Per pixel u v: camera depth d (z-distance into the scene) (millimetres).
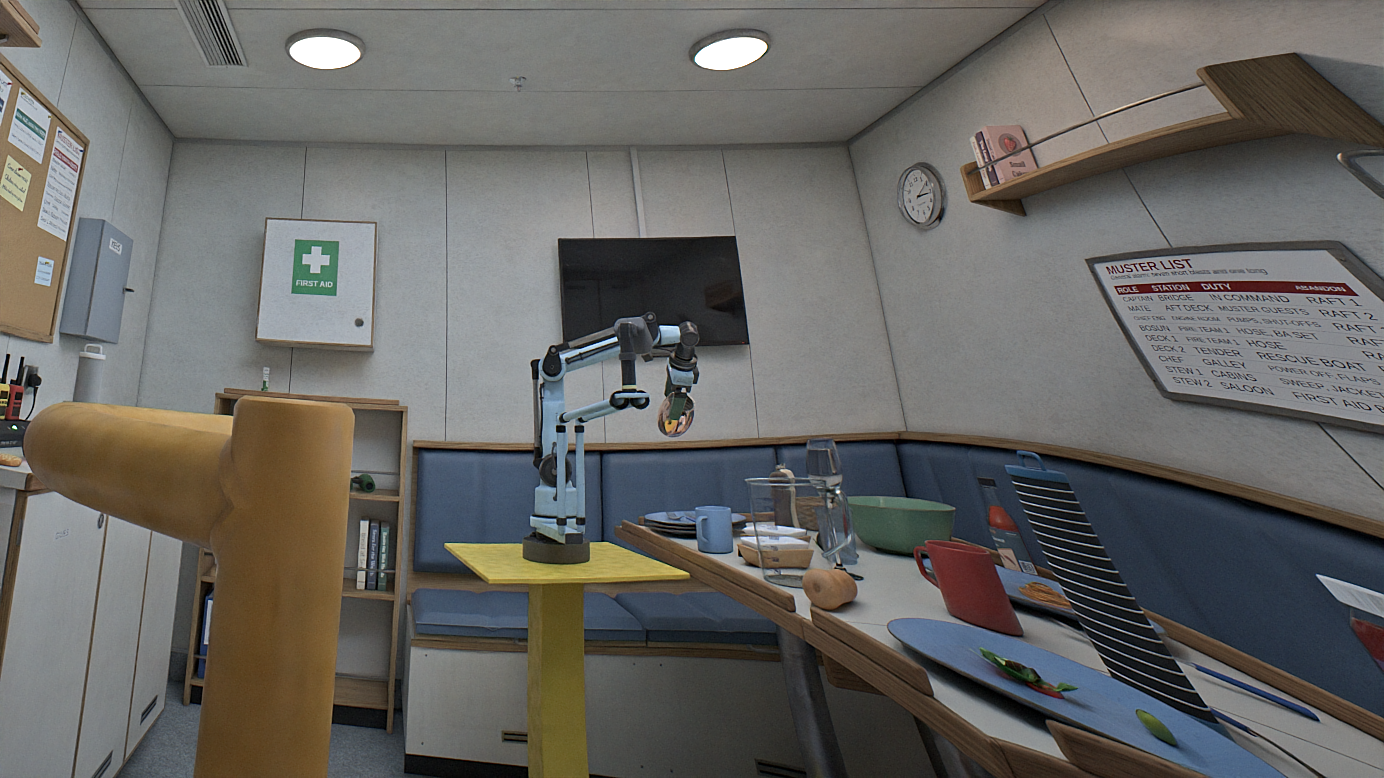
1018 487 907
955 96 2165
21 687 1056
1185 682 791
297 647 362
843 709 1574
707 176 2882
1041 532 876
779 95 2470
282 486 407
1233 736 789
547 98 2630
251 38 2401
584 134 2920
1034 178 1673
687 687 1647
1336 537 1251
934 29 1977
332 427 430
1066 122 1714
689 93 2506
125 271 2447
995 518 1219
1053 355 1716
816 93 2434
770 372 2454
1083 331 1640
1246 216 1348
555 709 1300
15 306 1852
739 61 2152
